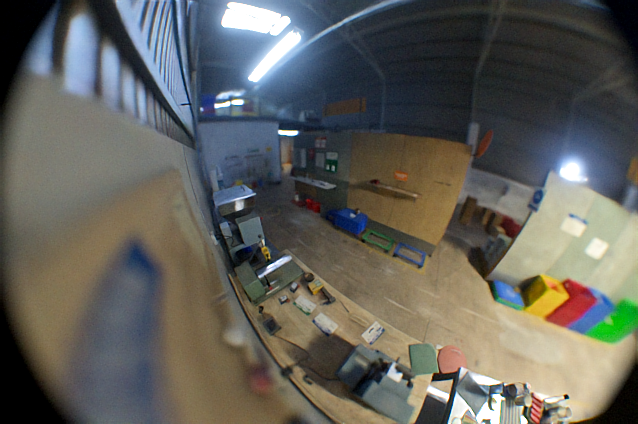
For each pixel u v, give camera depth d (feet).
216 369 0.298
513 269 3.408
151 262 0.330
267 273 2.981
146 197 0.427
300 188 14.600
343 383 1.213
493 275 4.325
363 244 8.655
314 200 13.563
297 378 1.256
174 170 1.078
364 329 2.170
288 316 2.385
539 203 2.167
